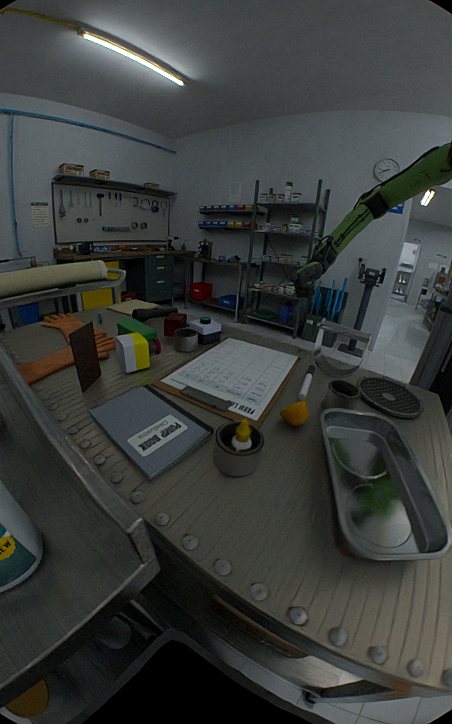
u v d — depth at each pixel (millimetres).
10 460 195
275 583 181
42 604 100
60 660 85
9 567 97
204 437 350
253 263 3236
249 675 438
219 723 291
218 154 2999
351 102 1744
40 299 790
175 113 2421
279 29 968
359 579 178
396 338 3445
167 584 541
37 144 1895
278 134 2454
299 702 353
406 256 8715
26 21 576
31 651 72
